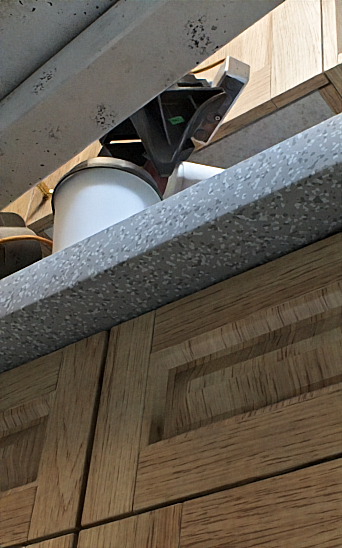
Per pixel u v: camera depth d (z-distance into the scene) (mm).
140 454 517
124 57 438
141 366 560
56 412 587
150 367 555
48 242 920
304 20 1174
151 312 583
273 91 1128
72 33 474
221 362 525
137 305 589
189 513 471
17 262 932
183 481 486
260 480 454
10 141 484
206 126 922
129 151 855
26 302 603
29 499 556
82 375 591
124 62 440
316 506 425
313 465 445
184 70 441
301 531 423
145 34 427
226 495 462
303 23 1172
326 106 1124
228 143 1181
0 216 950
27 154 490
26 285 615
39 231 1341
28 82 489
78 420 568
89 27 465
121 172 735
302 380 482
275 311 516
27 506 553
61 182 751
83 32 467
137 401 544
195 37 426
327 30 1129
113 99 457
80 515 525
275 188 506
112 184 727
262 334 522
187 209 547
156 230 555
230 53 1246
